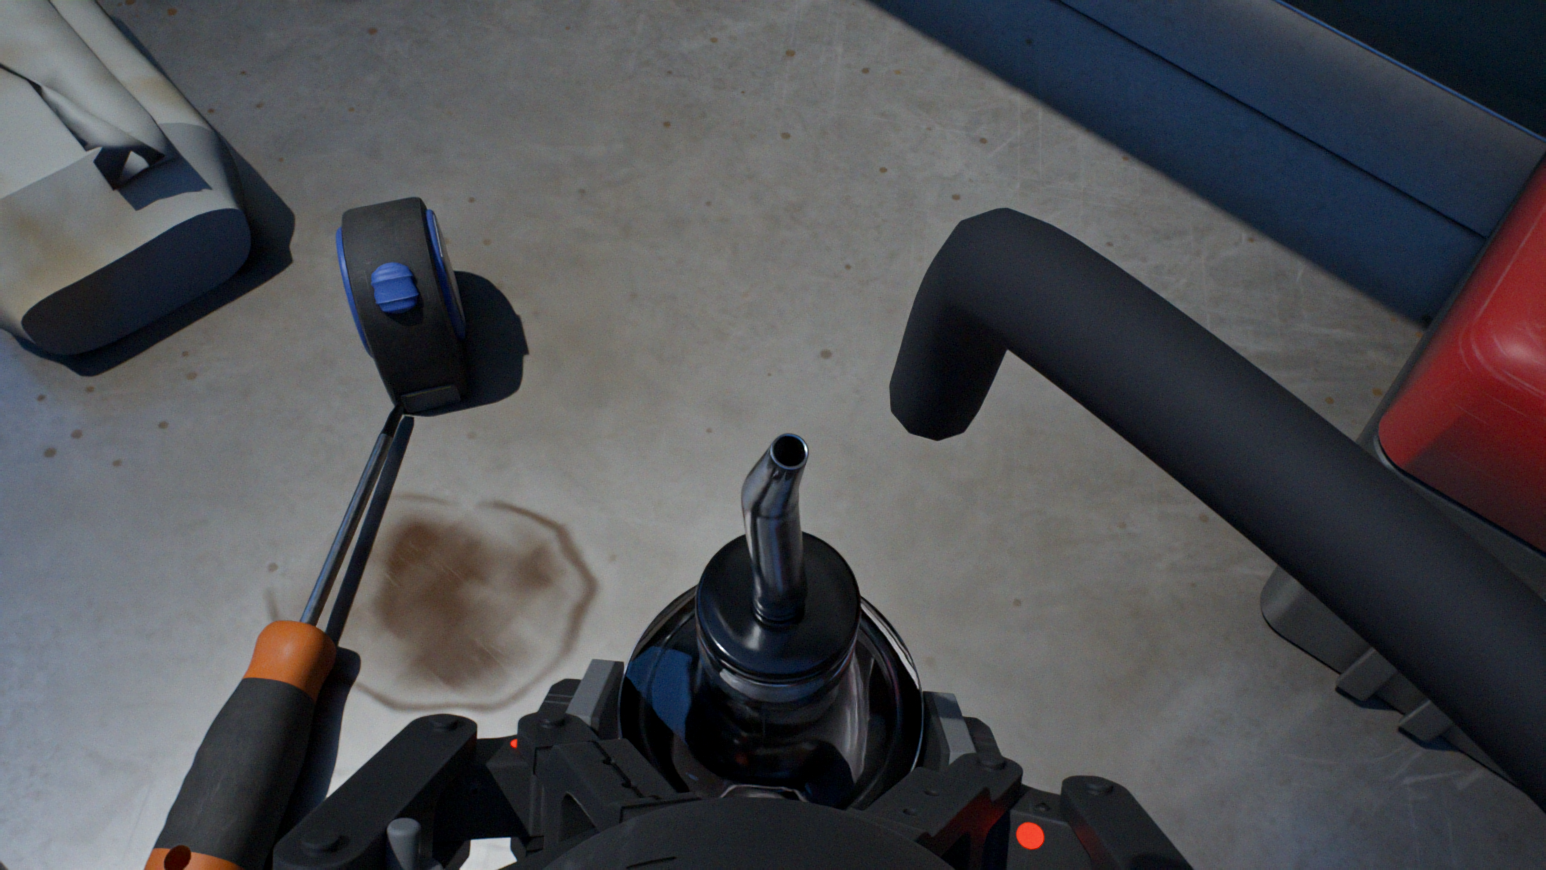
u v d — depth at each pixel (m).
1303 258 0.576
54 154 0.499
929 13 0.652
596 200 0.583
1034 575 0.492
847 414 0.527
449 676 0.465
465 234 0.570
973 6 0.655
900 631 0.479
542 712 0.230
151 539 0.490
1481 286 0.366
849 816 0.146
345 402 0.524
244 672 0.464
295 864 0.172
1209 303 0.562
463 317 0.520
